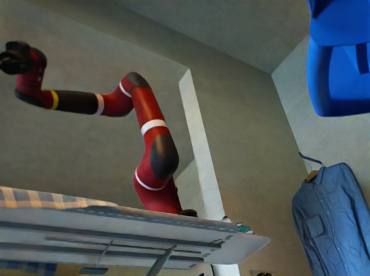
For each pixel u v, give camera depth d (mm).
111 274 5639
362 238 2133
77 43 2455
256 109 3051
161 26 2857
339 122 2851
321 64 516
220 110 2752
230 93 2946
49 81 3087
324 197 2373
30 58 1384
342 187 2269
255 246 1714
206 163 2459
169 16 2837
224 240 1549
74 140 3693
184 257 1597
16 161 3767
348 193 2245
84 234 1251
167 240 1430
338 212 2264
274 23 3074
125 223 1280
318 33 501
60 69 3017
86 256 1419
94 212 1185
